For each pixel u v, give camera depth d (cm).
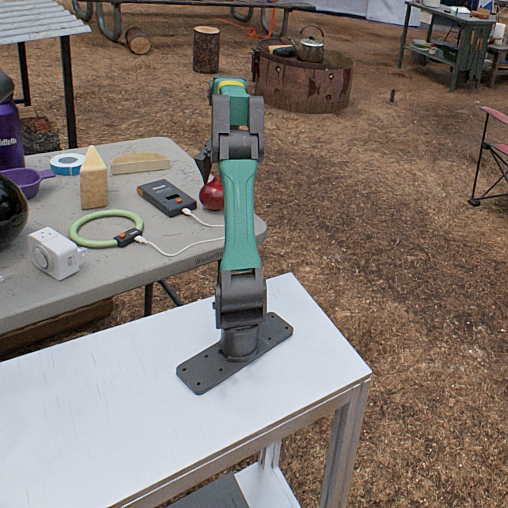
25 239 103.3
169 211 118.1
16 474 65.7
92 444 70.8
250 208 90.2
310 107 400.1
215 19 641.7
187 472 71.1
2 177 97.0
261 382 85.0
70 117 180.7
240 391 82.7
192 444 73.4
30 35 163.0
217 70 451.2
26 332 160.3
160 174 135.8
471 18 522.9
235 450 76.1
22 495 63.6
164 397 79.3
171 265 105.6
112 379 80.5
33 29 168.7
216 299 84.1
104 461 69.1
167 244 110.0
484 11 541.5
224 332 85.2
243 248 87.3
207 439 74.4
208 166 123.7
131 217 114.8
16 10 183.4
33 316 88.9
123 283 99.1
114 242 105.5
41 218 110.2
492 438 165.6
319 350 93.5
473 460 157.3
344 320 202.0
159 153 146.2
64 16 181.1
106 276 98.0
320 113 406.0
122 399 77.7
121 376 81.2
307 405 82.8
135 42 452.6
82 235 107.6
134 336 88.8
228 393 82.0
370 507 139.0
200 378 82.4
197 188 132.8
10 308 87.0
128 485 66.9
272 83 394.7
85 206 115.1
